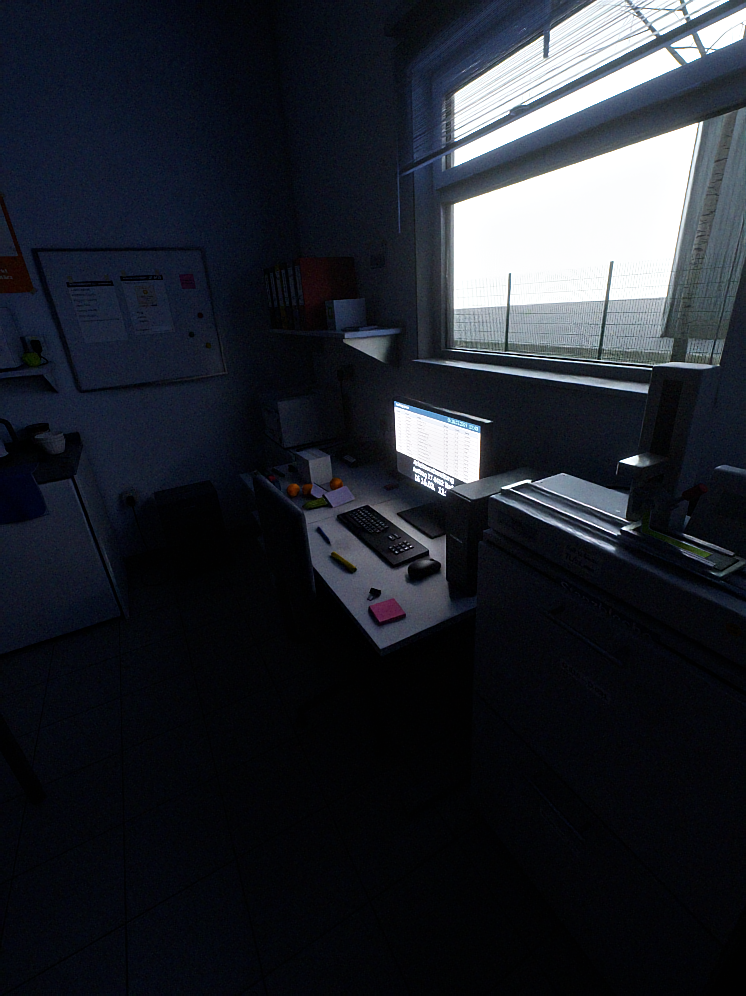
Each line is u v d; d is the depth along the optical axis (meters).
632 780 0.789
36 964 1.152
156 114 2.248
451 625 1.209
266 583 2.683
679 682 0.662
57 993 1.100
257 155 2.512
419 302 1.873
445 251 1.795
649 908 0.830
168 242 2.444
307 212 2.551
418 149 1.665
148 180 2.317
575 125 1.175
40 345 2.263
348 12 1.779
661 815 0.752
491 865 1.291
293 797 1.504
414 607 1.223
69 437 2.502
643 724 0.738
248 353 2.834
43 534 2.102
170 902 1.257
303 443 2.608
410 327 1.942
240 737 1.728
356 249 2.177
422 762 1.590
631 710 0.753
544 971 1.085
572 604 0.810
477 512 1.150
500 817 1.245
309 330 2.195
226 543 2.846
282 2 2.212
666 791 0.731
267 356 2.897
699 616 0.639
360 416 2.605
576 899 1.025
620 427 1.202
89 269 2.305
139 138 2.246
